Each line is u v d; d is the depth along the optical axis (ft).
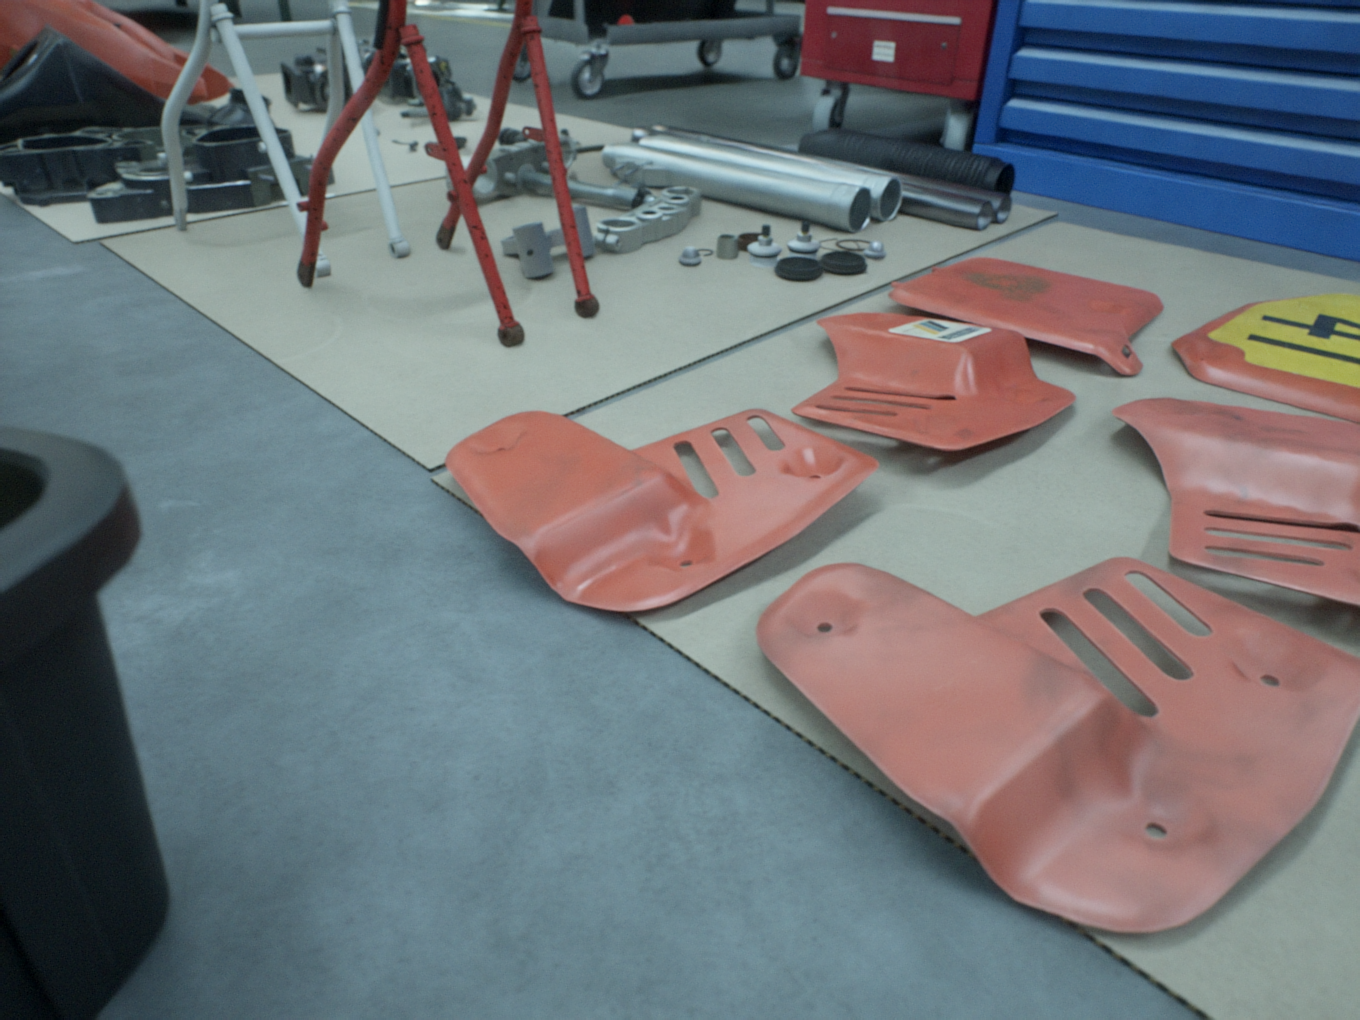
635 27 7.335
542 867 1.347
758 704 1.620
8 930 0.941
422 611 1.848
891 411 2.430
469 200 2.808
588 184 4.486
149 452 2.390
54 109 5.245
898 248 3.983
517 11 2.929
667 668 1.714
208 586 1.909
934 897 1.313
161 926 1.216
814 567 1.971
